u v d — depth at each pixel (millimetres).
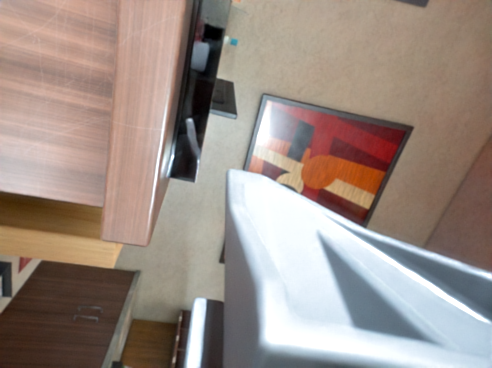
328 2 1895
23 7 248
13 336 1995
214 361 126
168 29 237
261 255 55
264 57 1992
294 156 2238
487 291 77
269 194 104
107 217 295
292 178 2303
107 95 273
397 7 1924
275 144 2198
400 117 2176
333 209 2417
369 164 2284
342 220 97
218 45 1955
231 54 1977
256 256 54
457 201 2382
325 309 69
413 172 2338
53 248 447
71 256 454
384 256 90
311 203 103
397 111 2159
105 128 283
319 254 84
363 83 2078
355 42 1983
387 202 2426
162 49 242
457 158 2309
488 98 2155
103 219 296
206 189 2326
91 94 272
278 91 2074
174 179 2285
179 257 2549
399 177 2349
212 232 2471
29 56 260
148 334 2678
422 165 2319
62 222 454
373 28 1959
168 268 2586
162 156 276
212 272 2620
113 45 258
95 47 259
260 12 1898
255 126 2126
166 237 2472
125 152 271
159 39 239
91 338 2065
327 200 2385
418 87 2105
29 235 436
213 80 1522
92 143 288
